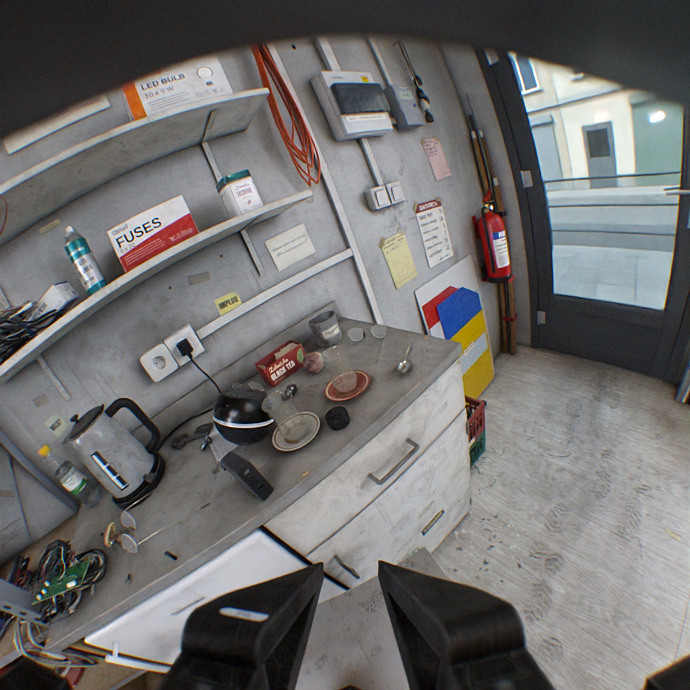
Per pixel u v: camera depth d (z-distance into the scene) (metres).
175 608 0.355
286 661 0.055
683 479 0.584
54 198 0.388
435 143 1.066
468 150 1.214
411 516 0.680
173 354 0.677
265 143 0.699
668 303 0.805
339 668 0.235
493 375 1.648
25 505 0.484
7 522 0.446
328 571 0.546
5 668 0.242
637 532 0.571
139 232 0.466
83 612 0.262
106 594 0.294
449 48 0.914
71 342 0.540
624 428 0.917
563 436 1.087
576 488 0.854
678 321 0.785
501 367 1.699
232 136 0.640
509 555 0.785
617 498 0.712
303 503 0.448
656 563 0.459
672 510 0.540
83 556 0.378
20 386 0.464
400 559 0.736
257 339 0.849
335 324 0.808
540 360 1.583
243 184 0.584
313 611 0.082
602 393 1.140
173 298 0.682
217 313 0.762
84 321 0.552
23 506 0.480
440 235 1.202
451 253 1.270
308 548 0.486
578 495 0.825
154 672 0.535
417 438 0.588
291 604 0.061
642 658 0.304
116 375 0.630
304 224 0.842
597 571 0.560
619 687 0.285
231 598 0.056
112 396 0.631
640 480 0.701
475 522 0.971
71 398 0.560
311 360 0.715
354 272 0.990
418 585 0.068
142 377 0.675
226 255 0.736
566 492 0.867
